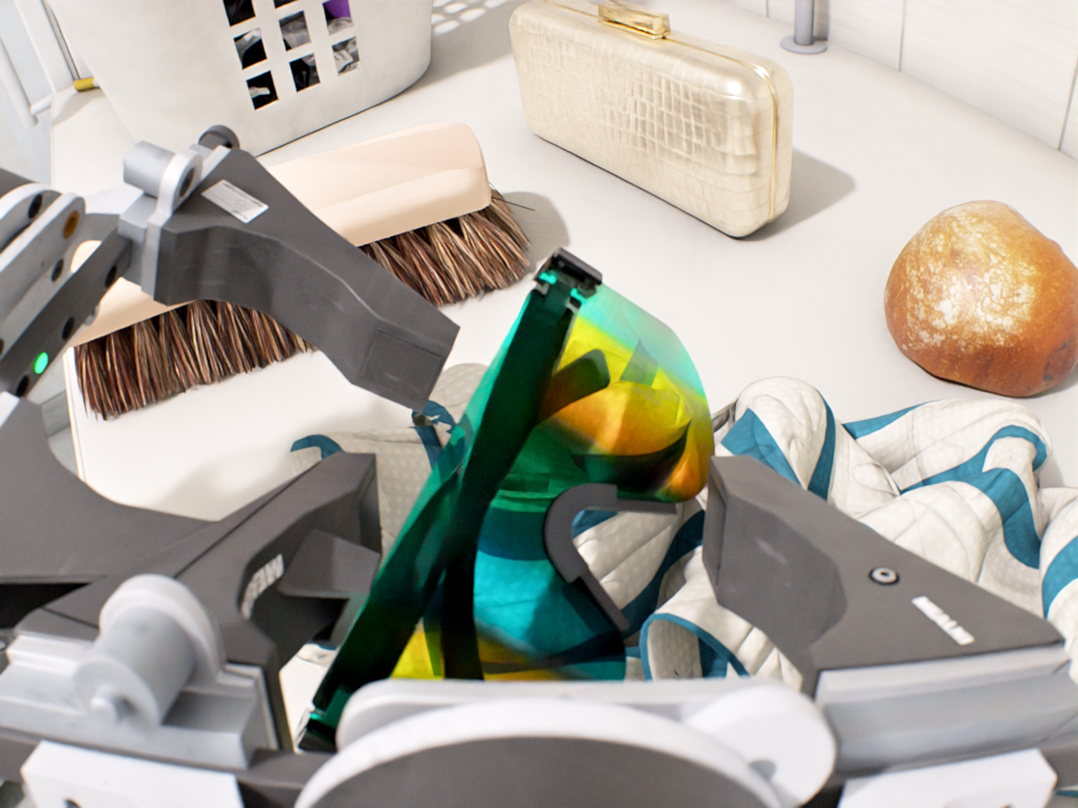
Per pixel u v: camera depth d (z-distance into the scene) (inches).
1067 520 8.28
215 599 4.40
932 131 18.96
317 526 5.72
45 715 3.43
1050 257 11.53
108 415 15.16
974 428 10.34
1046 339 11.42
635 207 17.65
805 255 15.78
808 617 5.24
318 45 20.80
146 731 3.22
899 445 11.02
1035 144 18.24
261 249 7.51
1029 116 18.31
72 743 3.46
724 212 15.78
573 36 16.61
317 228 7.77
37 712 3.43
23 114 33.98
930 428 10.72
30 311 6.31
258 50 23.55
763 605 5.85
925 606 4.32
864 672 3.82
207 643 3.63
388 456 10.18
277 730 3.99
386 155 14.45
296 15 27.33
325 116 22.65
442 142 15.04
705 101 14.39
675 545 10.11
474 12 28.84
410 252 15.22
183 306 15.00
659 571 9.70
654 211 17.46
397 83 23.47
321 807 2.57
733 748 2.86
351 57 24.56
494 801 2.27
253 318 14.96
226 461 13.82
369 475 6.50
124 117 20.77
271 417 14.45
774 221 16.71
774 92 13.99
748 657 8.11
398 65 23.02
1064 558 8.05
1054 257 11.55
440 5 30.15
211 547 5.00
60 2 16.71
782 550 5.57
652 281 15.75
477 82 23.71
